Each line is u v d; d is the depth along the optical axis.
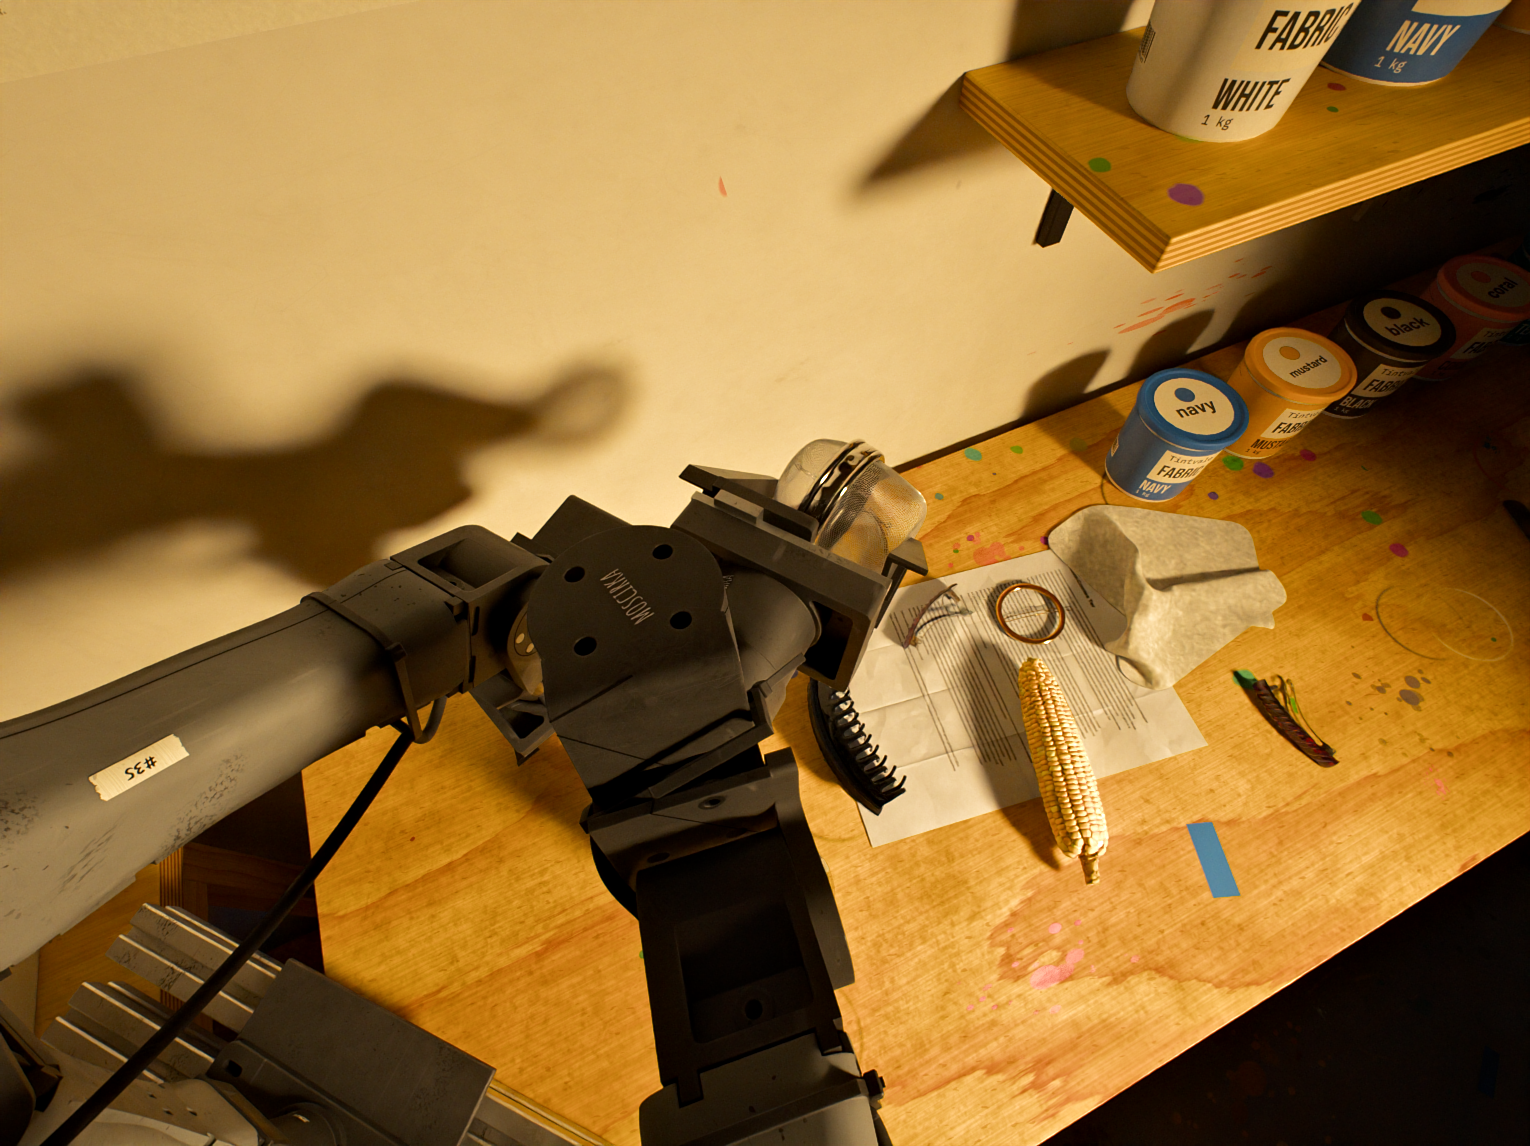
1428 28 0.413
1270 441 0.789
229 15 0.293
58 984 0.632
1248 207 0.380
